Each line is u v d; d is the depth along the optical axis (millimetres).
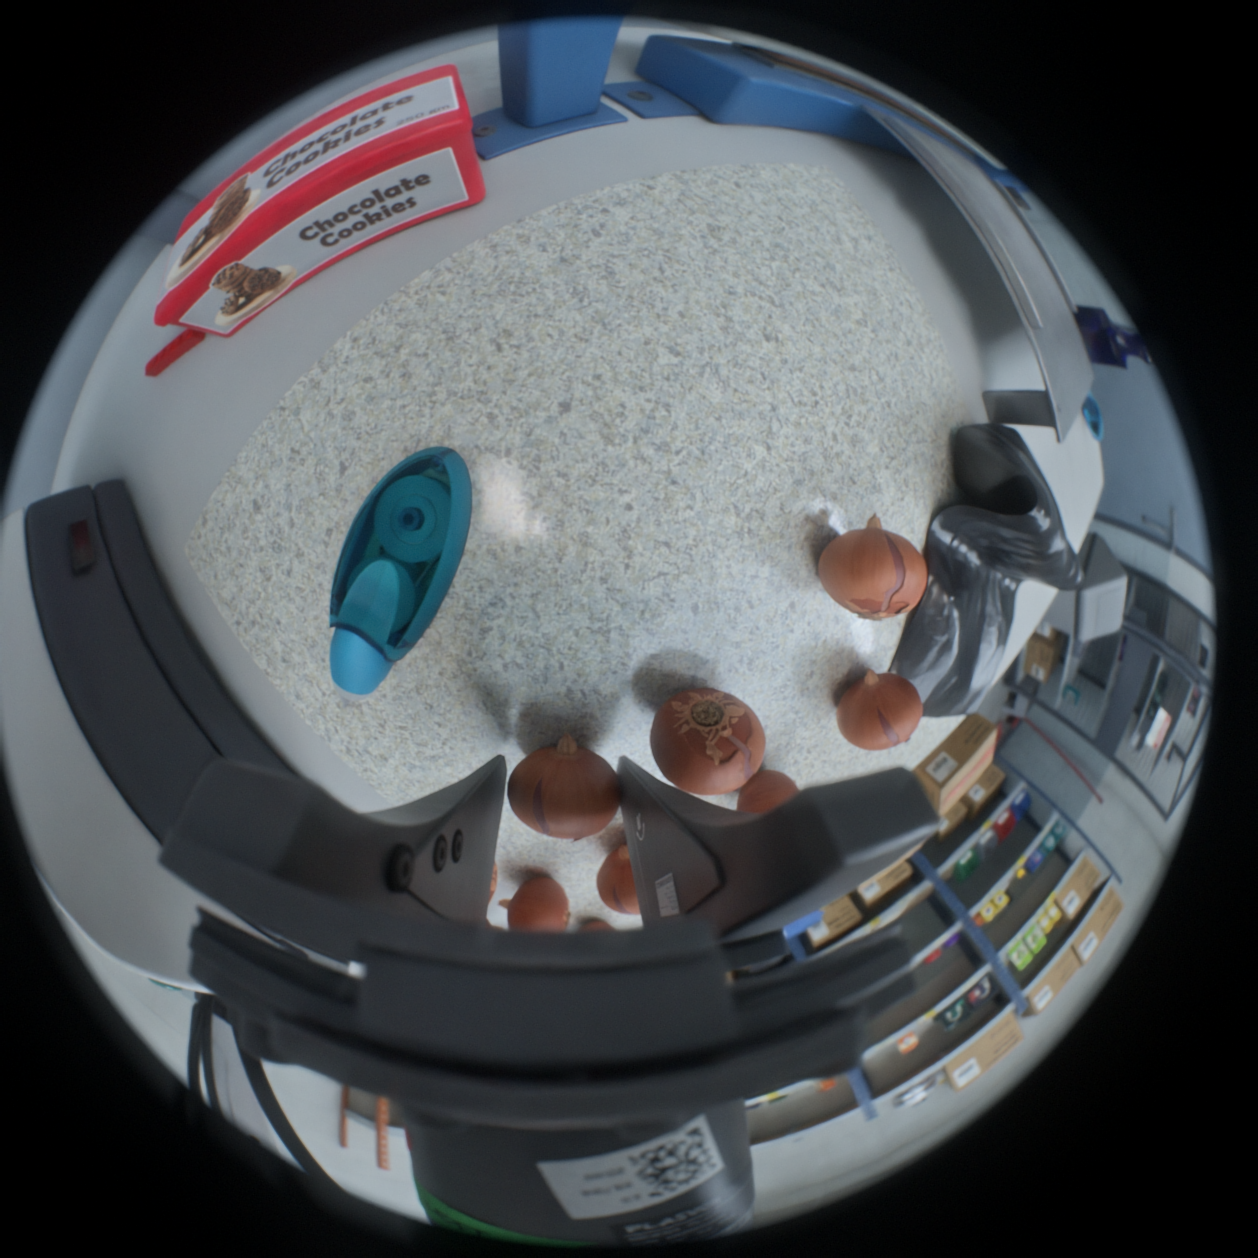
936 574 136
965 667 164
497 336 95
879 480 126
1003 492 96
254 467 95
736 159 65
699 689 138
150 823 53
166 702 83
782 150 58
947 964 1023
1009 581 157
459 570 122
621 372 104
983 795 1527
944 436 120
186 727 90
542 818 113
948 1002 681
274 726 135
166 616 94
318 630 122
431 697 138
